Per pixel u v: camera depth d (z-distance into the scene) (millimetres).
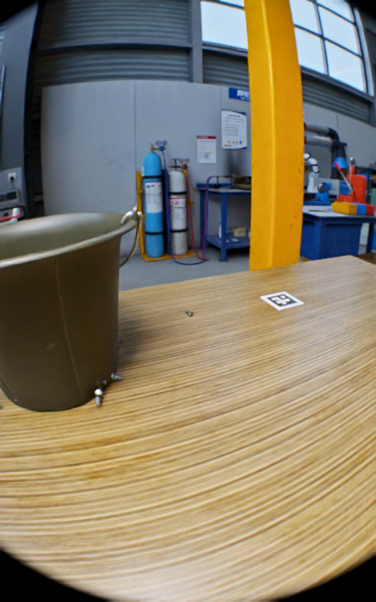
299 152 935
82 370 355
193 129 3531
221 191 3194
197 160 3712
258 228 1086
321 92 4158
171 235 3690
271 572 152
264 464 284
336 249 1863
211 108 3491
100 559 165
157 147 3468
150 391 412
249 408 375
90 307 335
